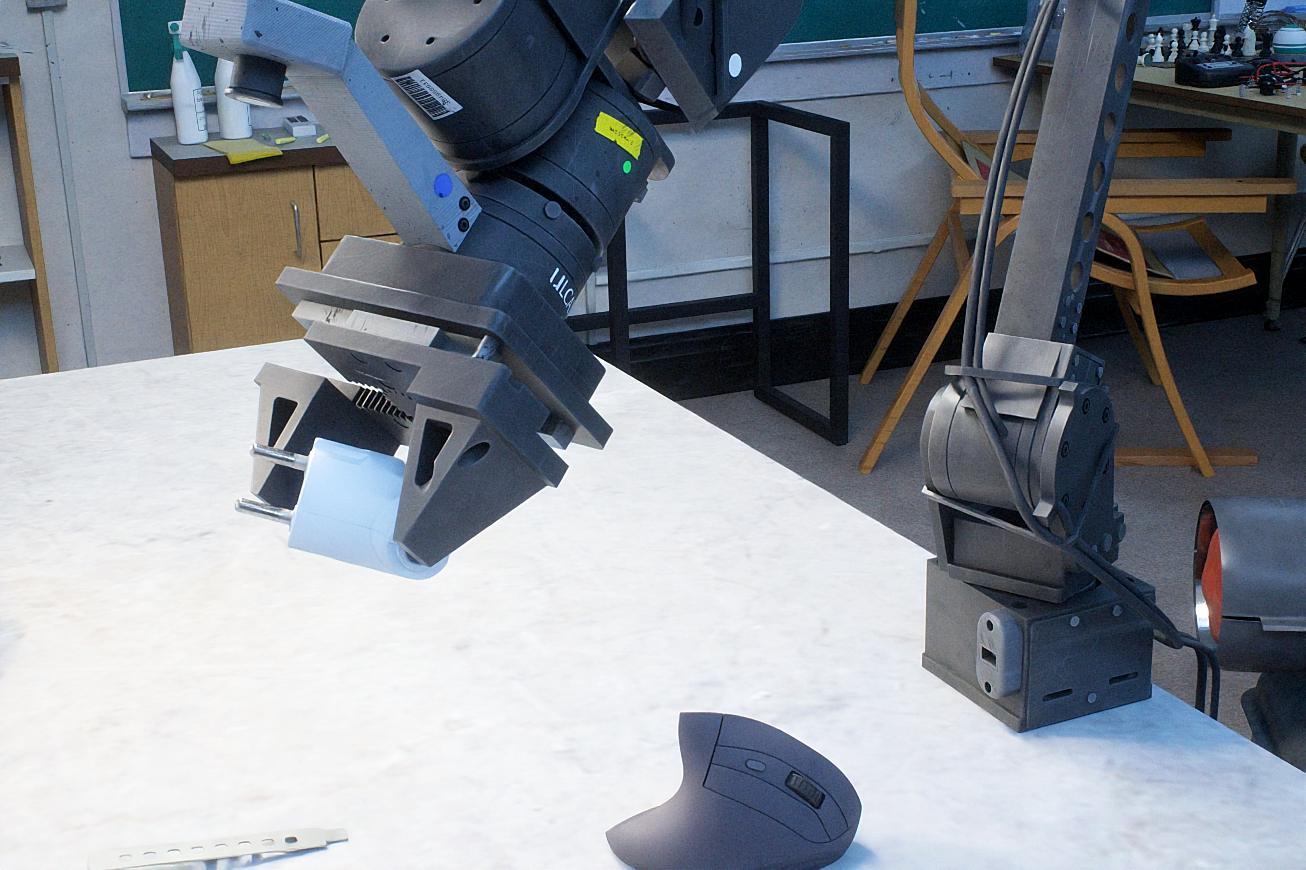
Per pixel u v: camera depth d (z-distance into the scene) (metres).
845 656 1.058
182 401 1.595
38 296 3.281
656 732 0.973
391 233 3.481
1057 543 0.907
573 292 0.595
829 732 0.968
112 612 1.150
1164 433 3.817
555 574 1.190
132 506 1.338
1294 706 2.141
